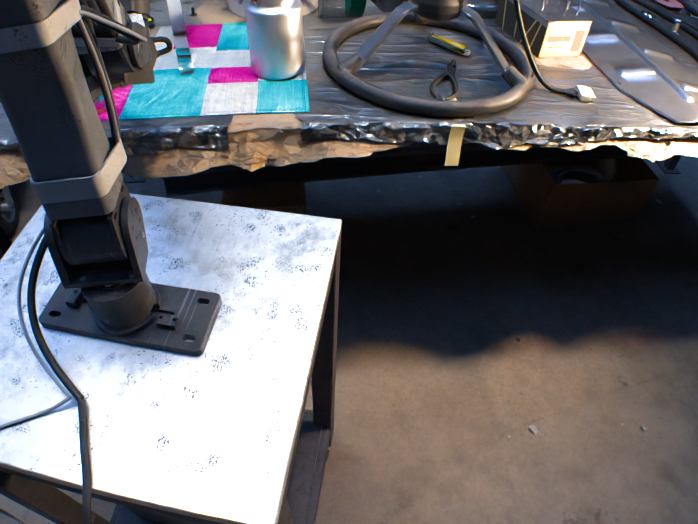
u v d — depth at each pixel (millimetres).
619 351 1439
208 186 1515
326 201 1823
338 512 1116
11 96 311
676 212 1889
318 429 1028
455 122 777
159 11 1048
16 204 1673
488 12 1069
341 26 945
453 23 1007
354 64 824
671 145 832
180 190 1503
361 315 1493
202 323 494
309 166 1536
